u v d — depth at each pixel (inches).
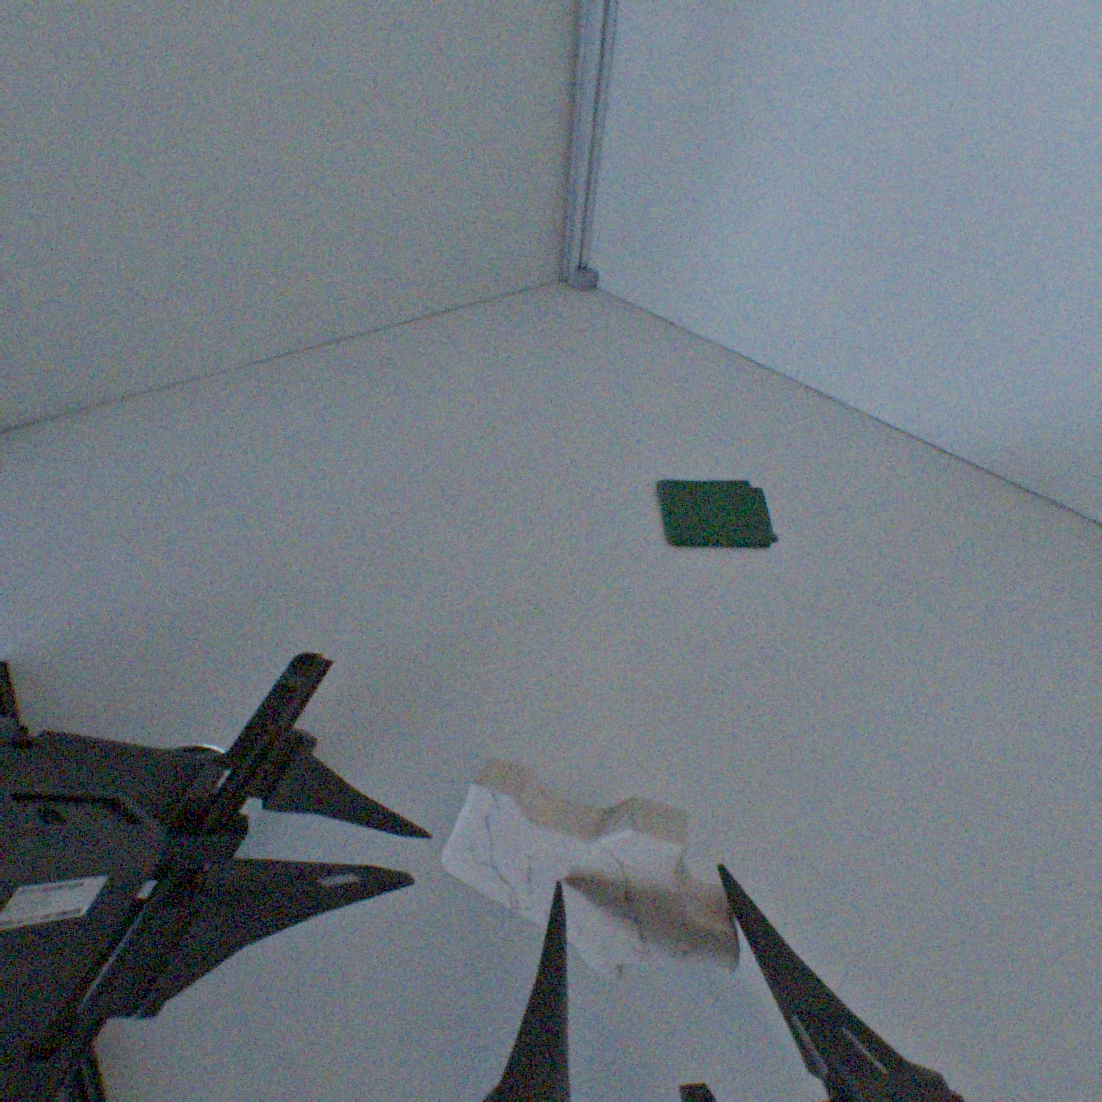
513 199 23.41
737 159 18.53
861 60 14.29
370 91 17.20
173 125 15.34
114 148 15.08
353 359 23.64
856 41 14.12
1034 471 17.75
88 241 16.55
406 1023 9.17
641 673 13.60
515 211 23.99
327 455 19.23
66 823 3.54
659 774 11.95
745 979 9.60
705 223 21.14
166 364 21.26
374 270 22.70
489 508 17.51
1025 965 9.76
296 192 18.54
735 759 12.19
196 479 18.32
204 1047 8.95
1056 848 11.04
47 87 13.45
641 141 20.93
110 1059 8.84
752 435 20.23
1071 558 16.29
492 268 26.04
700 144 19.19
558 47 19.13
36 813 3.59
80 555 16.03
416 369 23.14
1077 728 12.74
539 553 16.24
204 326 20.79
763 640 14.28
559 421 20.72
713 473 18.76
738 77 16.83
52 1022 4.95
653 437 20.10
